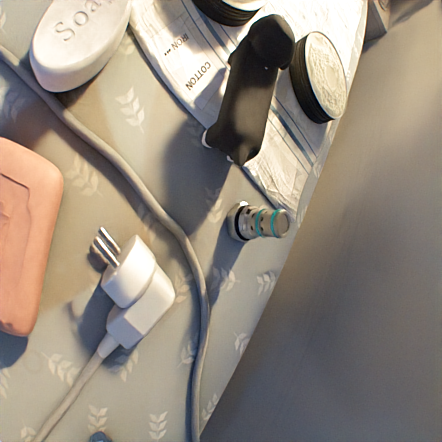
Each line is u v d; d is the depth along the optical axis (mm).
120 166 146
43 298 122
